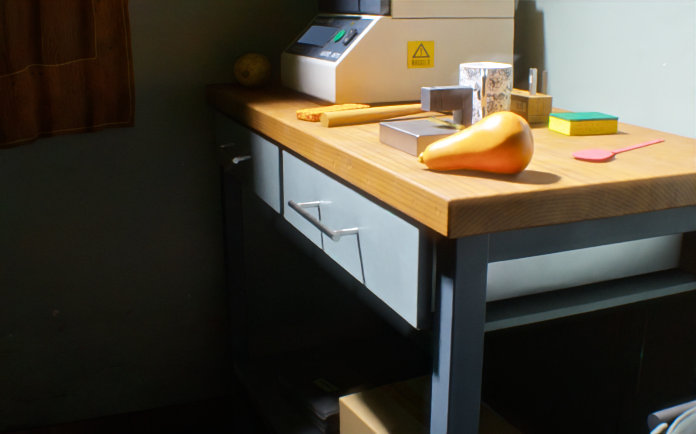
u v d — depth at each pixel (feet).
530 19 4.607
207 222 6.114
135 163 5.795
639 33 3.759
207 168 6.012
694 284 3.168
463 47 4.373
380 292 2.984
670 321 3.751
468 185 2.548
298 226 3.880
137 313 6.073
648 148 3.180
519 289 2.930
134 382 6.197
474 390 2.676
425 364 5.906
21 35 5.016
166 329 6.195
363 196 3.055
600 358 4.296
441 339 2.657
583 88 4.218
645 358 3.944
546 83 4.130
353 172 3.086
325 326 6.726
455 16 4.310
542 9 4.484
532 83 3.817
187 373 6.352
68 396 6.016
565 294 3.056
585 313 4.392
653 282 3.168
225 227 5.749
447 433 2.684
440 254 2.605
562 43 4.346
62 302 5.829
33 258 5.670
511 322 2.840
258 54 5.366
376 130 3.607
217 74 5.867
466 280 2.552
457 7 4.300
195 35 5.735
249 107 4.499
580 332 4.451
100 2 5.188
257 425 6.526
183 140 5.890
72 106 5.270
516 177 2.659
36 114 5.245
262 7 5.871
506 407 5.295
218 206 6.117
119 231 5.869
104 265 5.886
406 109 3.916
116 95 5.383
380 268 2.961
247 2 5.820
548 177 2.658
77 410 6.071
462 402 2.669
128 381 6.176
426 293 2.690
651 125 3.754
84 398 6.070
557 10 4.353
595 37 4.075
